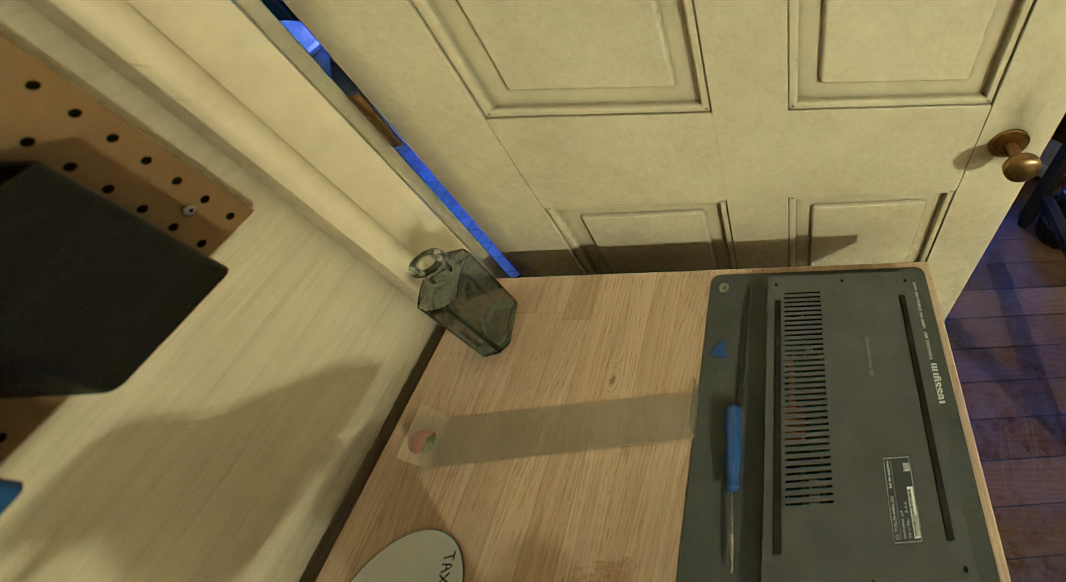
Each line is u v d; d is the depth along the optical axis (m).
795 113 0.596
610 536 0.472
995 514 1.060
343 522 0.502
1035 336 1.360
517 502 0.489
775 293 0.647
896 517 0.476
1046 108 0.626
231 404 0.402
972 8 0.512
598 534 0.473
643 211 0.740
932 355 0.610
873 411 0.545
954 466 0.523
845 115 0.606
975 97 0.608
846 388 0.562
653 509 0.488
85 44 0.318
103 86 0.328
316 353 0.475
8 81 0.275
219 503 0.392
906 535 0.466
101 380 0.269
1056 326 1.384
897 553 0.456
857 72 0.563
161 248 0.295
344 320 0.505
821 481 0.495
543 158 0.617
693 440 0.533
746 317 0.634
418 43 0.481
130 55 0.329
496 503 0.487
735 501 0.494
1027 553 1.014
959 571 0.448
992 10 0.517
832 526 0.469
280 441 0.440
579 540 0.469
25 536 0.293
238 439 0.407
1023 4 0.511
